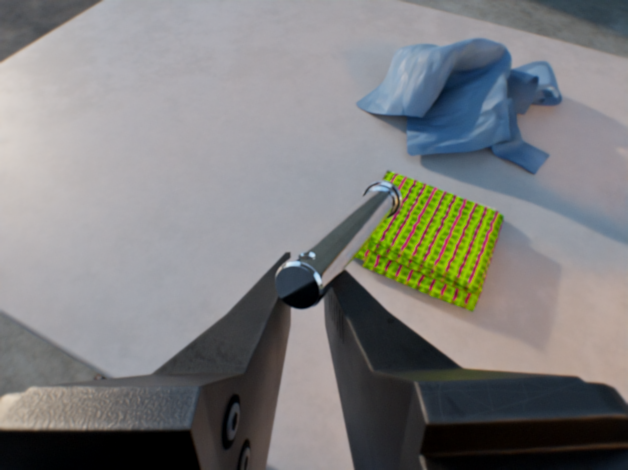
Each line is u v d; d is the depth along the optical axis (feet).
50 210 1.460
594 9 7.804
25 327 1.207
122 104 1.820
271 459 1.012
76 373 3.555
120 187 1.530
